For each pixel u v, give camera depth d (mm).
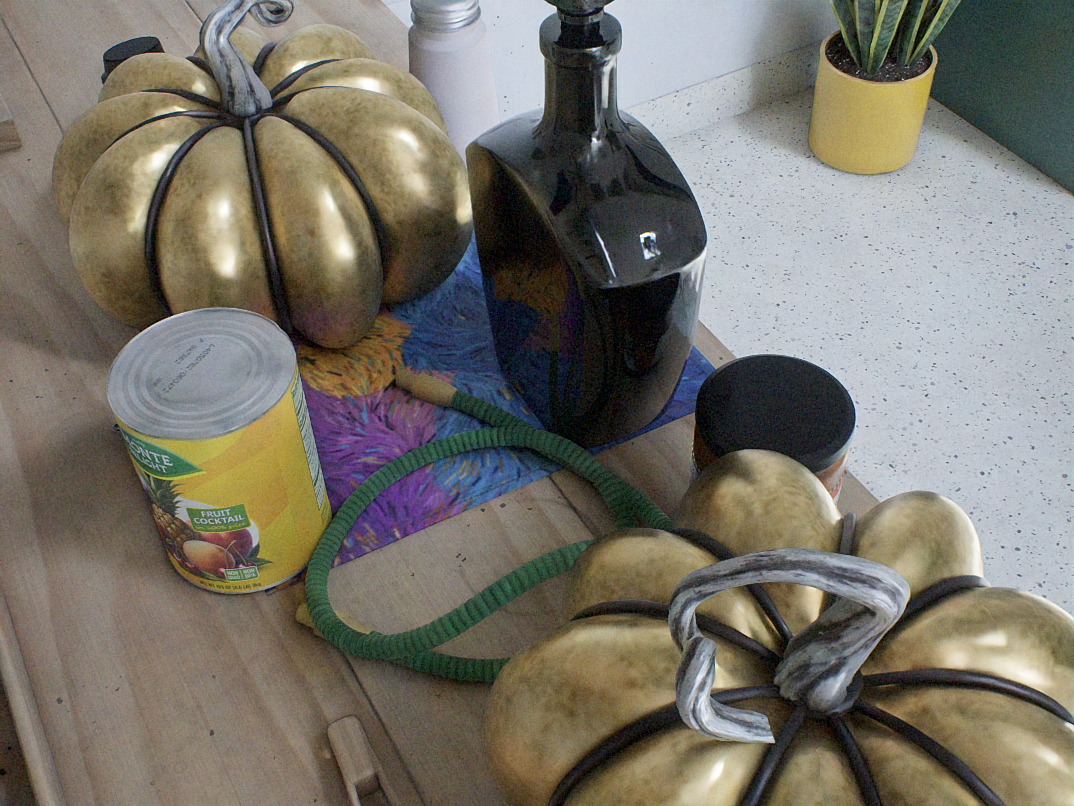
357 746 485
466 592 554
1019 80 2247
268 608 551
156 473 503
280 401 497
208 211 573
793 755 369
